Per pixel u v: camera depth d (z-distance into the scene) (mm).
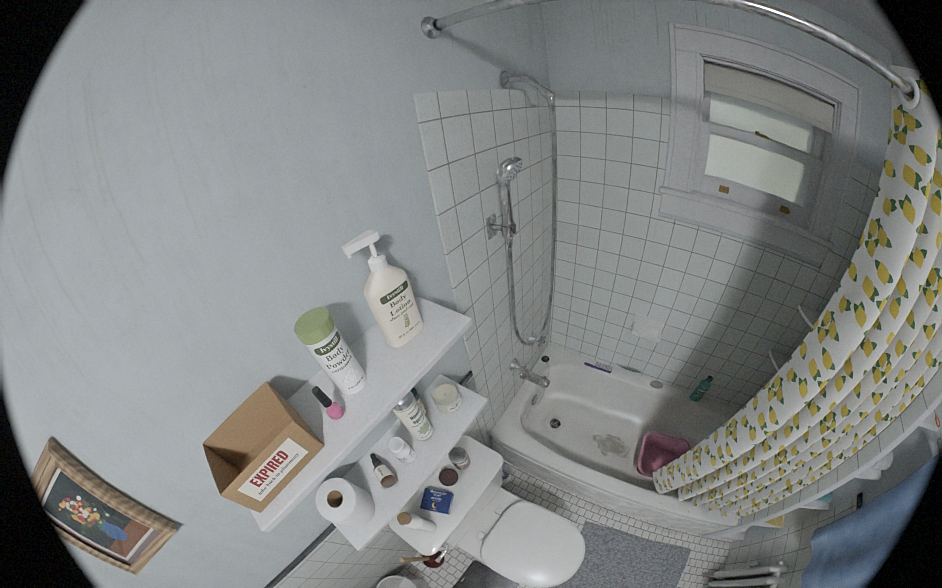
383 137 446
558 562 737
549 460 1189
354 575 647
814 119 334
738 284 861
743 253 790
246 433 306
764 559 356
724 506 651
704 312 1034
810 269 582
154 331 193
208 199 236
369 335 529
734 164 696
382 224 510
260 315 345
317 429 359
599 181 1042
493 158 734
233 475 249
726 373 1084
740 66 442
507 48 637
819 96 268
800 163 486
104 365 114
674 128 731
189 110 166
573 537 821
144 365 177
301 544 441
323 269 429
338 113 357
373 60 361
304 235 382
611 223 1117
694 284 1007
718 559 645
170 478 184
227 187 255
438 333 514
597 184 1055
